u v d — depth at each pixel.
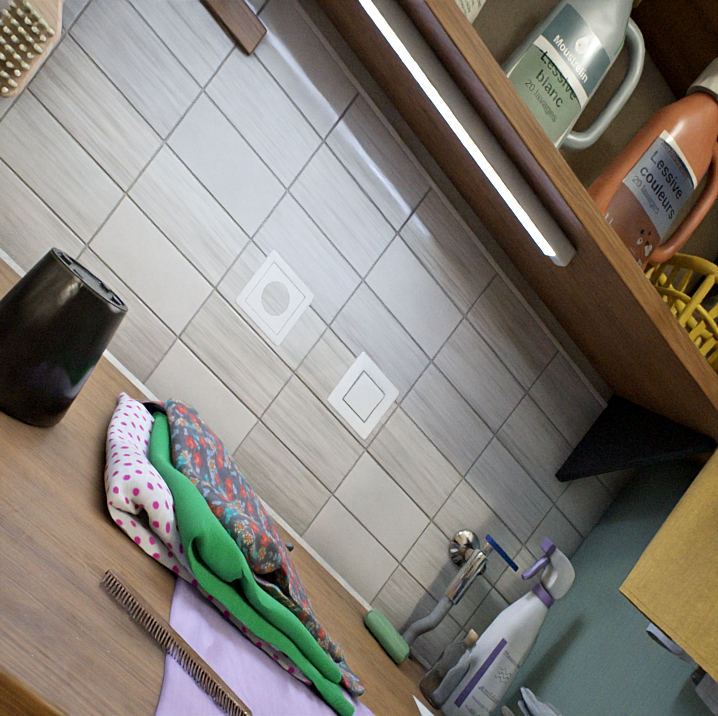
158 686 0.442
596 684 0.994
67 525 0.501
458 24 0.703
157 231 0.928
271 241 0.965
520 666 1.026
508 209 0.912
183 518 0.576
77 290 0.553
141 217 0.921
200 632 0.541
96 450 0.654
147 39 0.888
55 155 0.885
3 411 0.556
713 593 0.722
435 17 0.697
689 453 0.957
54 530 0.481
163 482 0.606
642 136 0.881
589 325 0.990
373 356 1.027
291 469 1.027
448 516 1.101
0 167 0.874
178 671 0.470
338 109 0.956
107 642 0.432
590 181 1.070
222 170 0.934
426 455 1.075
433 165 1.009
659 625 0.747
